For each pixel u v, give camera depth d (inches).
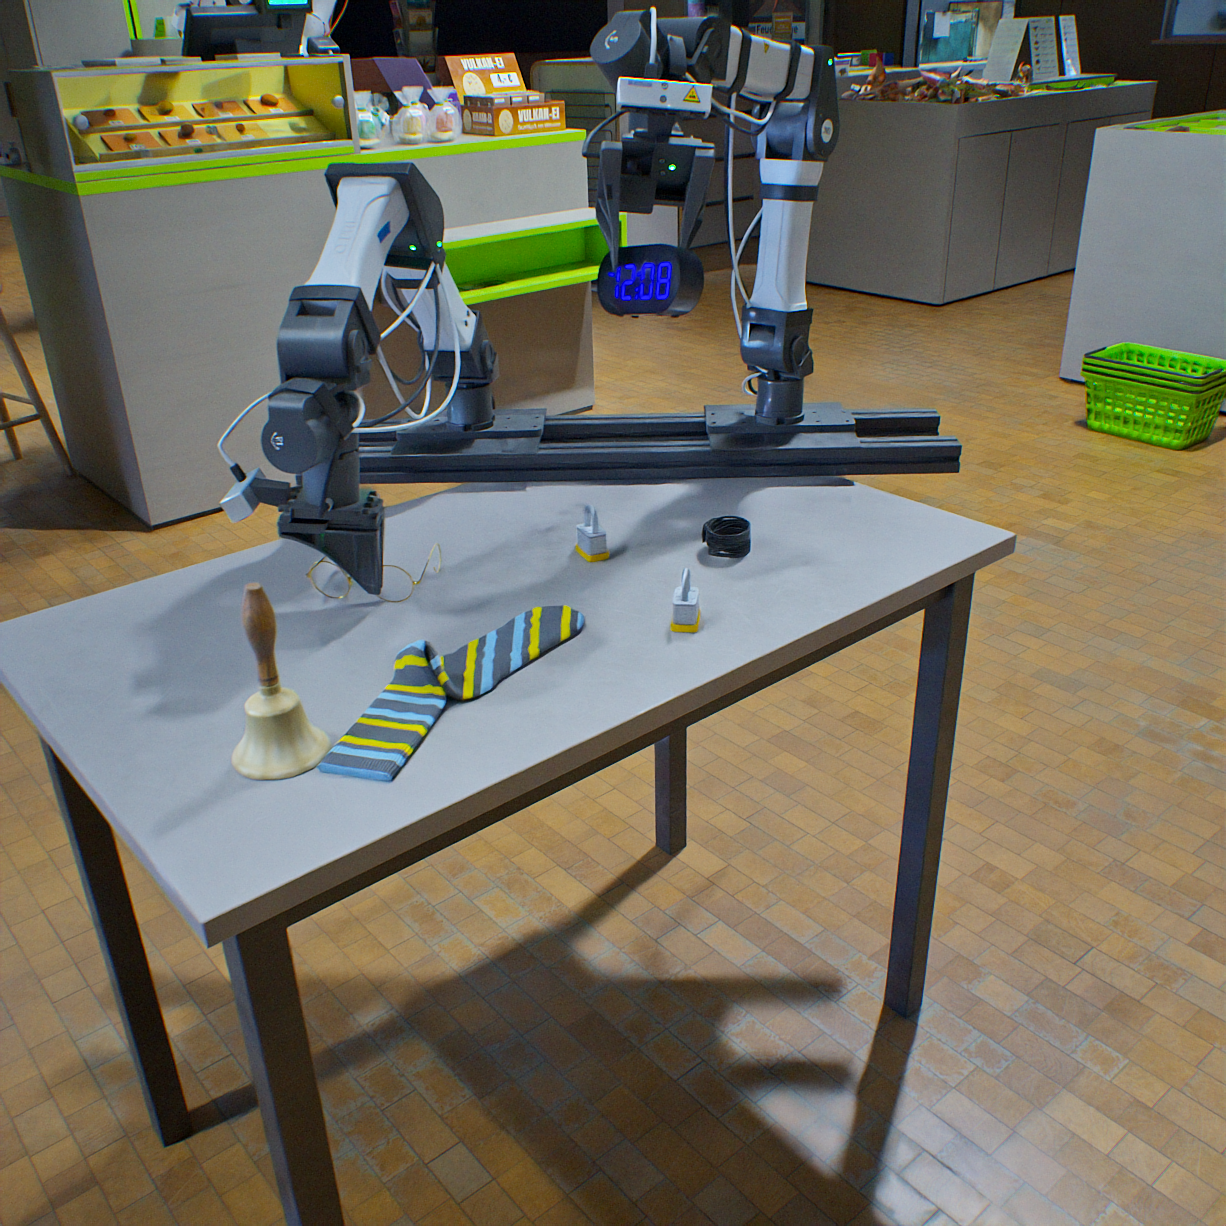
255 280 133.77
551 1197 57.92
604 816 85.24
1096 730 93.34
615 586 50.97
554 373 165.68
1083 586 116.20
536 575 52.21
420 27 286.07
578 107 230.42
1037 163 227.82
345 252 46.81
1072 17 250.11
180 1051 66.87
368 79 354.49
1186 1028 66.20
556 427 66.40
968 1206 56.83
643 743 44.84
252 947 35.57
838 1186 58.00
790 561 52.74
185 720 42.18
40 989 71.52
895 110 216.67
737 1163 59.32
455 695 42.36
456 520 58.19
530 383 163.56
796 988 69.77
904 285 227.01
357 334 45.17
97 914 54.14
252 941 35.49
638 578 51.62
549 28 375.74
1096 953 71.60
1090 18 338.86
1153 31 327.02
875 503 58.56
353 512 46.97
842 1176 58.48
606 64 46.34
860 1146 59.99
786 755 91.50
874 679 101.40
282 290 136.20
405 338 148.61
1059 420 162.01
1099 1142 59.79
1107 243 165.98
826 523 56.48
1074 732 93.18
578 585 51.17
